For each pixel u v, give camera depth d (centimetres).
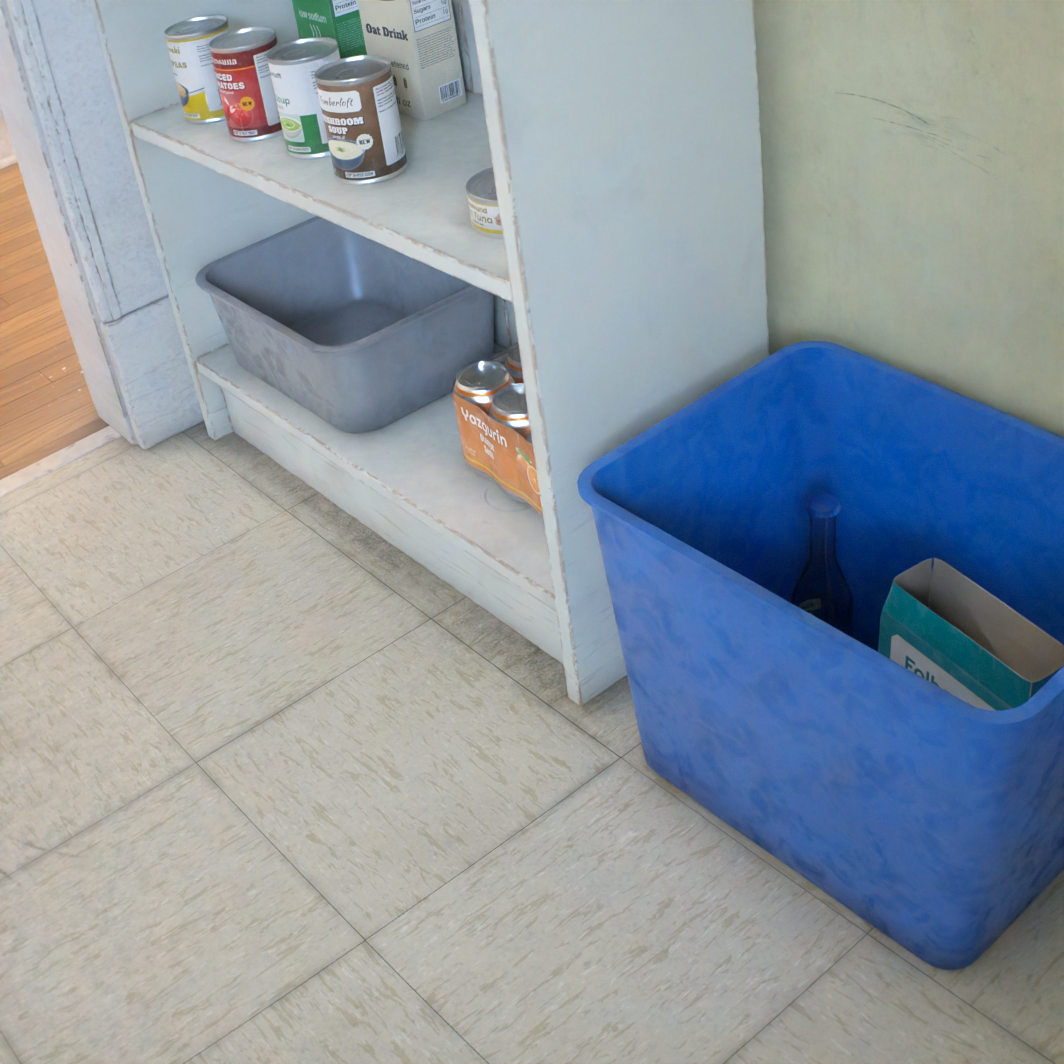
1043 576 116.0
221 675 149.6
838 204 124.8
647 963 112.3
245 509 175.4
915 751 94.3
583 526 128.2
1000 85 104.8
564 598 130.8
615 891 119.0
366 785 133.5
